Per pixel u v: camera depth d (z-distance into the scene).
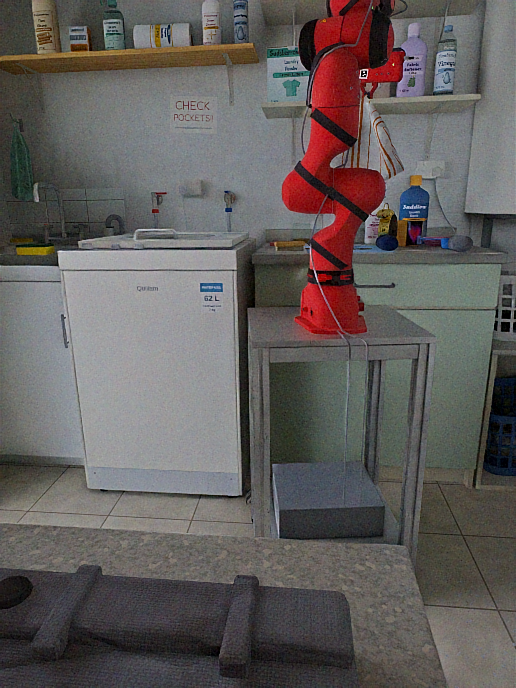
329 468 1.499
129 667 0.158
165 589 0.183
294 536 1.322
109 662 0.159
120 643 0.164
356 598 0.212
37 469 2.002
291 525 1.312
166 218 2.209
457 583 1.364
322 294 1.123
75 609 0.173
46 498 1.798
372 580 0.222
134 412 1.696
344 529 1.323
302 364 1.732
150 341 1.615
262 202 2.144
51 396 1.878
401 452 1.787
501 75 1.673
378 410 1.532
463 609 1.276
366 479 1.436
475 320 1.624
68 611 0.172
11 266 1.748
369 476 1.451
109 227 2.161
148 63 1.970
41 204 2.245
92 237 2.243
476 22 1.871
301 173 1.140
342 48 1.046
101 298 1.591
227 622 0.167
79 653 0.163
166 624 0.168
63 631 0.165
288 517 1.304
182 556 0.239
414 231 1.839
